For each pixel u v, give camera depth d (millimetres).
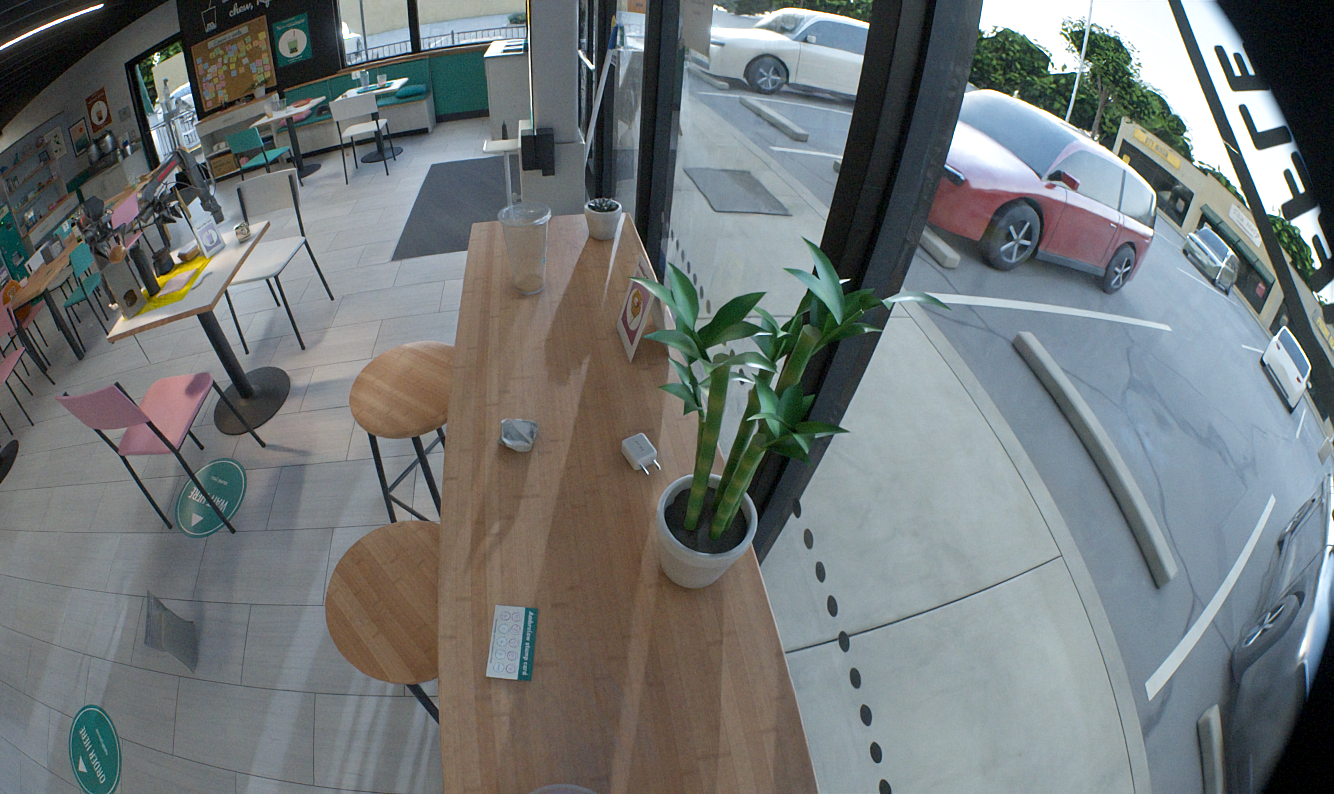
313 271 2803
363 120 4394
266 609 1426
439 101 4806
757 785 440
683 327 436
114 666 1152
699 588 598
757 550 1030
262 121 3497
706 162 4002
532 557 622
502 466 712
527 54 3408
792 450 358
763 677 522
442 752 460
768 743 471
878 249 496
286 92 4148
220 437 1911
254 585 1478
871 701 1283
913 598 1503
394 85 3704
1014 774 1021
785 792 431
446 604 576
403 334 2354
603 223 1092
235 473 1786
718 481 571
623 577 607
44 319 2887
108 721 1000
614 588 597
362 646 783
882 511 1740
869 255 507
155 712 1091
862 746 1192
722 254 2890
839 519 1721
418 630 813
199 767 1013
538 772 452
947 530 1675
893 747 1175
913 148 398
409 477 1811
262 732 1149
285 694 1246
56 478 1674
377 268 2778
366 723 1227
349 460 1855
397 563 895
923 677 1313
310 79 4171
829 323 338
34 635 1093
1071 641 1298
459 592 587
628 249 1107
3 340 2555
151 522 1590
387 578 874
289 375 2172
